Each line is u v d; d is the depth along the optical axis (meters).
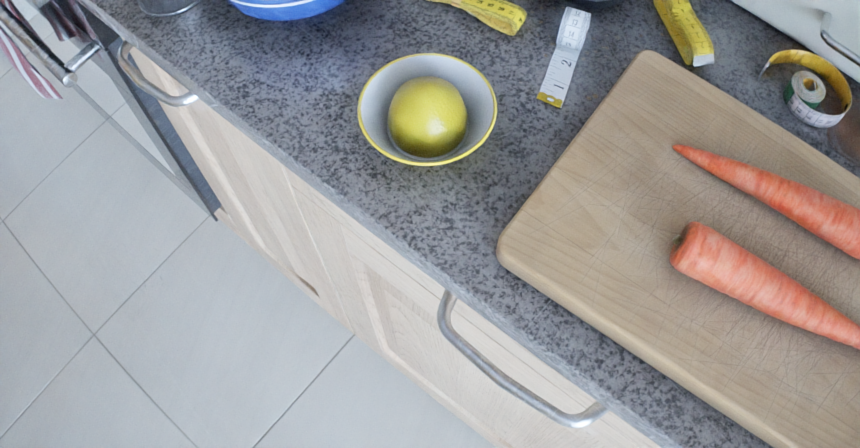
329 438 1.242
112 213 1.478
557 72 0.516
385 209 0.462
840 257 0.415
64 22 0.794
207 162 0.920
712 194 0.440
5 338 1.330
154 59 0.557
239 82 0.517
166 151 0.954
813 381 0.376
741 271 0.381
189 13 0.556
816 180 0.444
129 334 1.340
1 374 1.290
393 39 0.534
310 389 1.288
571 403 0.583
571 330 0.420
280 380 1.297
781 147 0.457
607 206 0.436
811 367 0.380
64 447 1.221
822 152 0.481
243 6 0.491
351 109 0.502
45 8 0.829
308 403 1.275
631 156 0.454
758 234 0.425
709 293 0.406
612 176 0.447
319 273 0.951
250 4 0.481
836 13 0.483
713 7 0.553
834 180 0.444
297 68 0.522
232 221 1.197
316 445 1.236
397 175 0.475
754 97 0.506
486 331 0.590
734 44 0.532
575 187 0.443
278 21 0.547
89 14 0.675
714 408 0.393
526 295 0.432
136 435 1.239
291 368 1.308
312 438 1.242
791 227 0.427
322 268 0.904
